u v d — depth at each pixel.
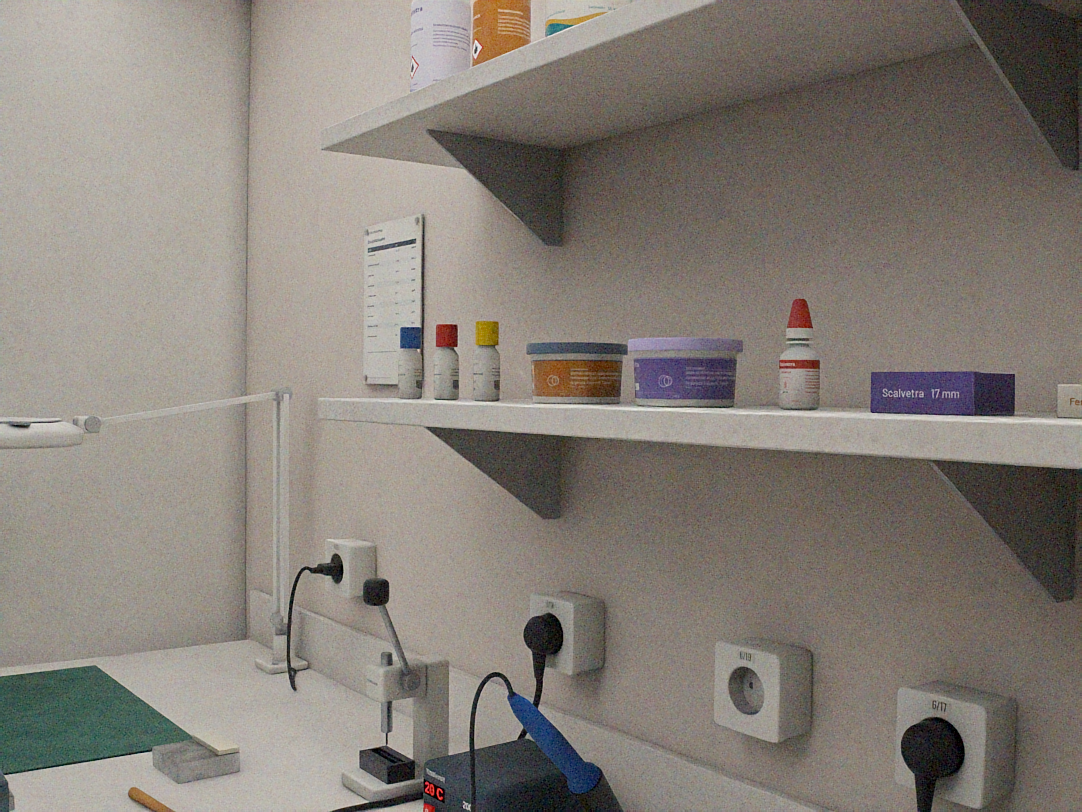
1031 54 0.681
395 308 1.436
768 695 0.882
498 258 1.260
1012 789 0.751
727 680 0.919
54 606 1.684
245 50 1.844
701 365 0.806
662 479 1.044
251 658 1.688
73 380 1.696
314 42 1.649
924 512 0.815
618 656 1.095
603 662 1.110
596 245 1.121
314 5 1.651
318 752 1.257
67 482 1.693
